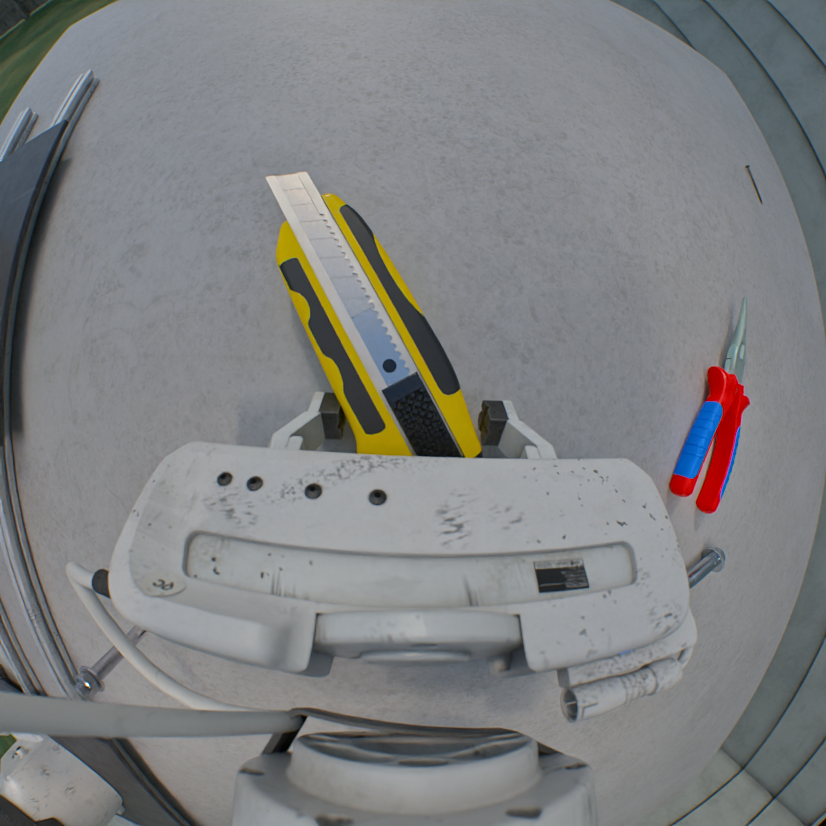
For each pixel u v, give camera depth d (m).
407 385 0.141
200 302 0.157
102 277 0.148
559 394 0.178
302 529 0.086
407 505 0.095
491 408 0.148
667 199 0.191
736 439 0.174
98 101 0.136
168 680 0.074
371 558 0.084
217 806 0.151
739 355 0.176
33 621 0.119
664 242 0.189
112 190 0.146
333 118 0.163
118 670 0.147
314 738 0.056
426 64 0.169
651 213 0.188
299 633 0.062
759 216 0.212
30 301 0.139
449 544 0.086
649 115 0.192
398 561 0.084
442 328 0.171
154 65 0.142
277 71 0.157
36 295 0.140
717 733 0.234
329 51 0.161
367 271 0.142
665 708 0.203
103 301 0.149
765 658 0.236
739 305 0.201
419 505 0.096
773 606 0.226
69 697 0.121
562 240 0.178
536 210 0.177
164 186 0.152
